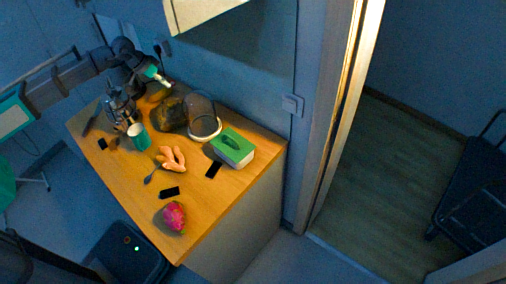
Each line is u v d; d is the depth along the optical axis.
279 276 1.470
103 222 1.739
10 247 0.643
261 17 0.661
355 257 1.504
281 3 0.587
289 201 1.388
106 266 1.270
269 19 0.649
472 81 1.639
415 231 1.564
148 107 1.163
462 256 1.392
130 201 0.841
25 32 1.183
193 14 0.451
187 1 0.423
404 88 2.169
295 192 1.265
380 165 1.942
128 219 1.755
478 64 1.520
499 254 0.754
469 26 1.402
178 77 1.267
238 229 1.016
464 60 1.590
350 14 0.487
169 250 0.727
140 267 1.274
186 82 1.244
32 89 0.505
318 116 0.779
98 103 1.213
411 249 1.487
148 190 0.868
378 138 2.122
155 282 1.303
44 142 2.078
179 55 1.107
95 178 2.010
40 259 0.762
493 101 1.587
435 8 1.506
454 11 1.416
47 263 0.787
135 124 0.964
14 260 0.615
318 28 0.579
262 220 1.243
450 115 1.976
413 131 2.153
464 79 1.683
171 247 0.733
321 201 1.518
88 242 1.630
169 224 0.723
